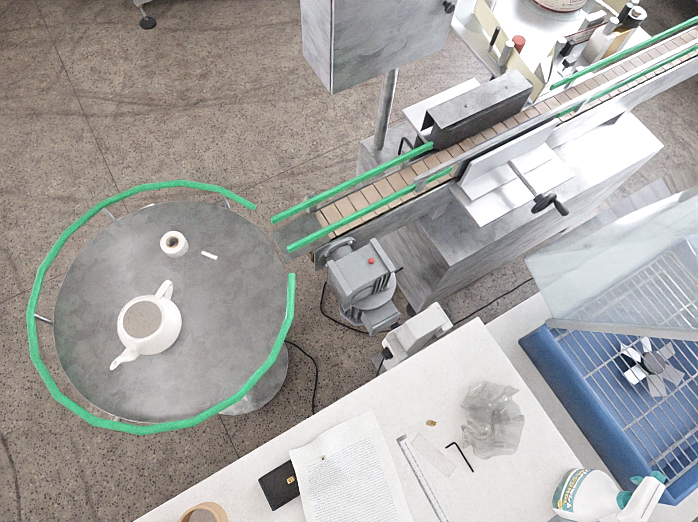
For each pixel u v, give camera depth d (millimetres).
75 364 949
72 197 2047
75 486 1601
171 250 1025
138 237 1067
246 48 2434
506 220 1359
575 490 863
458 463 962
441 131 1110
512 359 1213
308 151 2190
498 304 1925
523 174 1137
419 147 1109
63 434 1665
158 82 2322
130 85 2308
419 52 1059
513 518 924
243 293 1023
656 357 1168
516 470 960
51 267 1915
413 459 960
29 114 2217
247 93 2314
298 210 1041
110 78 2322
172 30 2467
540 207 1122
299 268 1955
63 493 1590
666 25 2634
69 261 1928
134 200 2053
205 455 1657
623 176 1580
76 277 1023
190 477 1627
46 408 1698
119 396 928
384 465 954
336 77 982
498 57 1315
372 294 1163
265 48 2438
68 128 2193
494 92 1133
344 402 1001
